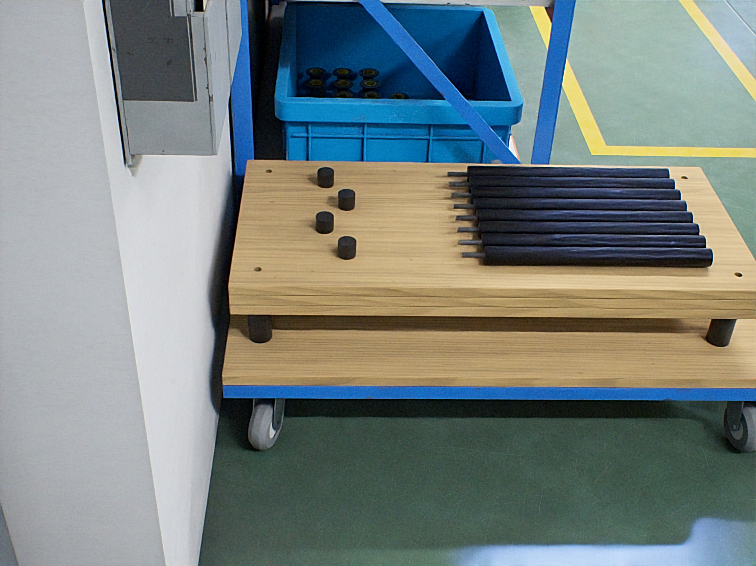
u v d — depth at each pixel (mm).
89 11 640
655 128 2186
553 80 1472
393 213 1374
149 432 867
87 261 742
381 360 1291
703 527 1277
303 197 1400
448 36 1909
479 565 1215
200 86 711
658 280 1268
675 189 1407
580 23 2672
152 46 692
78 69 650
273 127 1868
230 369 1266
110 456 869
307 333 1330
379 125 1582
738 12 2782
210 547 1222
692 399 1308
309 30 1892
